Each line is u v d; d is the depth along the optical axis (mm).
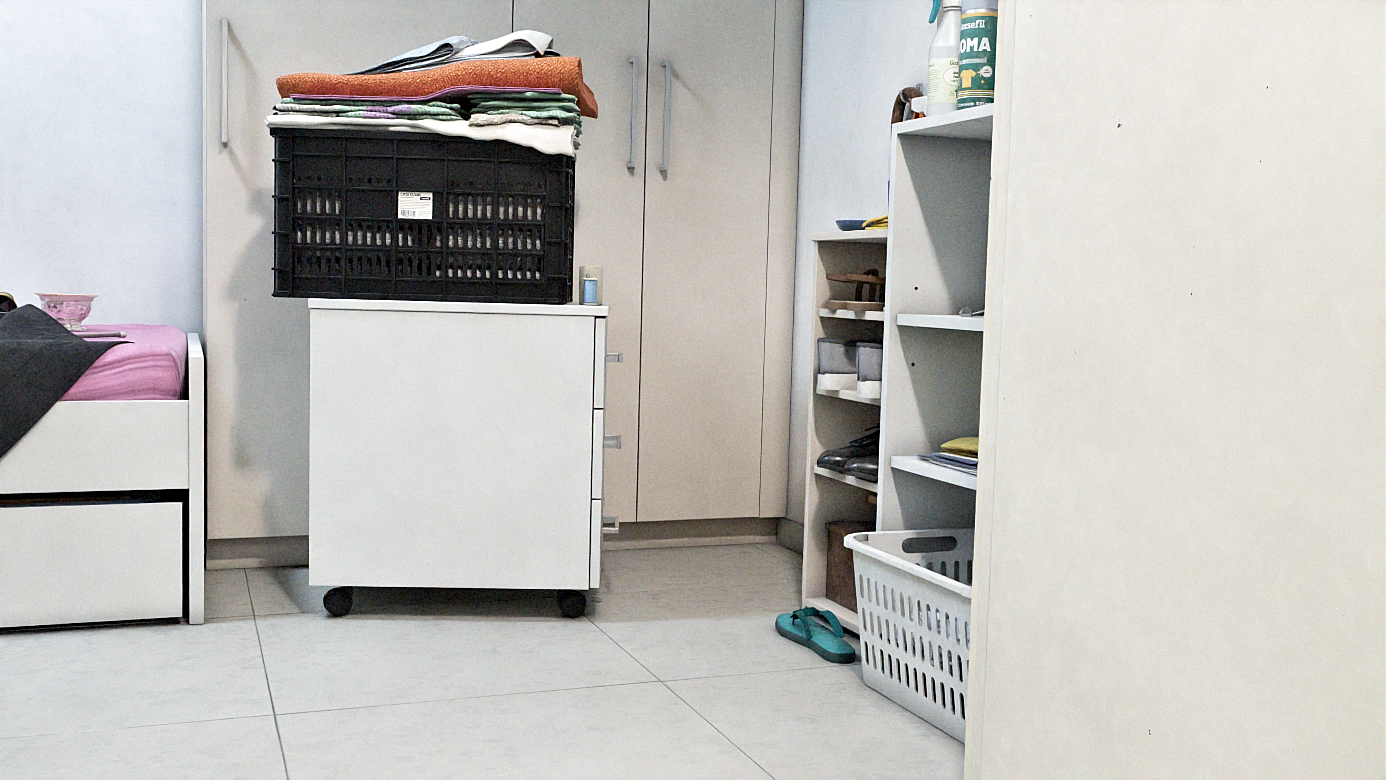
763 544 3311
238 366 2791
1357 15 987
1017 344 1390
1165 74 1180
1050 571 1338
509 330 2444
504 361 2448
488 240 2485
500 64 2470
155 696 2001
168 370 2396
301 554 2923
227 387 2786
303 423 2848
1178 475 1165
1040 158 1352
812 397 2571
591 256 3050
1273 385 1064
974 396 2280
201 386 2384
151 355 2382
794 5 3180
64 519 2324
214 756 1760
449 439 2454
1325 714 1016
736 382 3207
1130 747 1225
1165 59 1180
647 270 3101
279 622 2447
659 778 1726
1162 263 1184
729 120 3145
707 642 2389
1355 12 989
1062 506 1319
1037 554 1358
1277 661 1060
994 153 1561
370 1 2826
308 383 2845
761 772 1757
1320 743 1020
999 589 1421
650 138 3077
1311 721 1029
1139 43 1212
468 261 2491
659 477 3155
